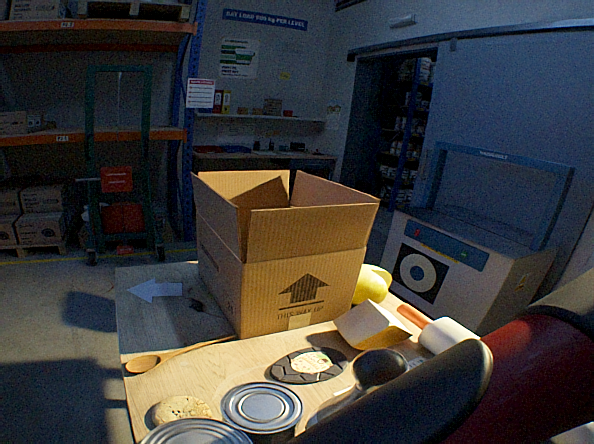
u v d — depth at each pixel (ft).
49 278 6.779
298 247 1.929
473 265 5.216
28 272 6.877
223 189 2.735
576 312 0.312
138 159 11.418
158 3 6.125
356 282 2.311
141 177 7.975
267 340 2.122
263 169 13.625
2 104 8.450
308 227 1.875
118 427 3.292
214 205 2.050
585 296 0.332
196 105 8.133
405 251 6.746
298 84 12.485
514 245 5.094
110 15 6.693
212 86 8.052
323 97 12.974
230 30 10.428
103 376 4.197
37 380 3.781
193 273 2.974
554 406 0.241
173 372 1.713
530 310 0.390
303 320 2.252
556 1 4.488
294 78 12.299
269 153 11.793
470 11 6.349
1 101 8.388
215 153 11.106
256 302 1.996
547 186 5.699
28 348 4.419
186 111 8.117
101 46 8.640
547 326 0.323
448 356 0.353
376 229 12.201
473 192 7.376
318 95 13.036
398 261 6.956
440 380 0.305
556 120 5.263
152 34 7.926
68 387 3.807
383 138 15.274
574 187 5.179
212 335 2.119
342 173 12.535
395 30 8.762
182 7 6.408
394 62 13.616
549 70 5.083
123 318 2.172
